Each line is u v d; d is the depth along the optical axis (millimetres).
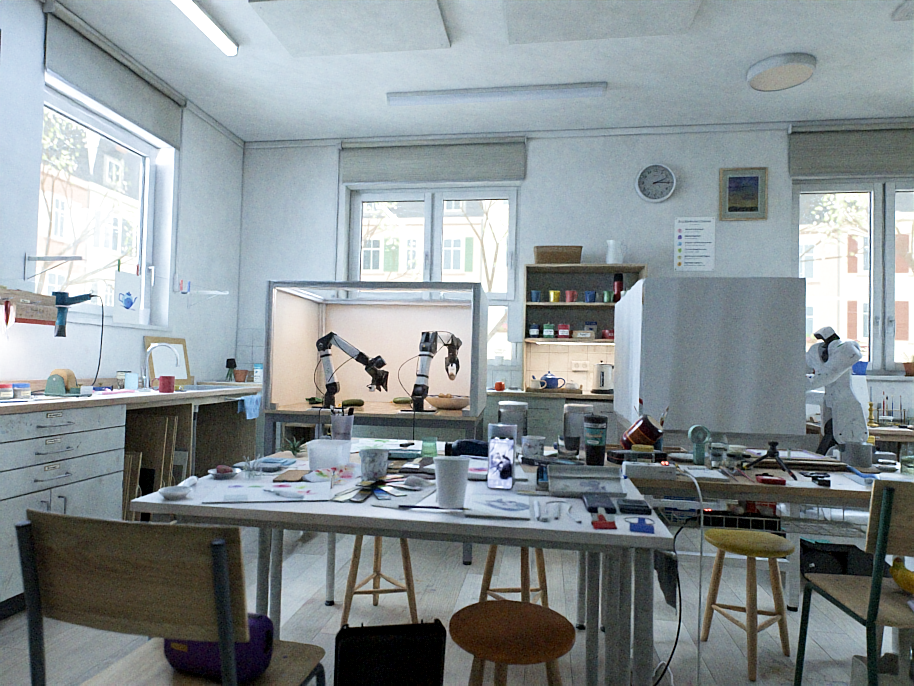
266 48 3576
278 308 3482
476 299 3188
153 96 3929
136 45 3580
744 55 3519
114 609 966
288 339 3645
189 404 3548
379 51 3514
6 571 2312
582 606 2412
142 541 934
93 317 3655
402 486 1582
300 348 3851
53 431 2520
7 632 2261
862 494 1737
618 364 3789
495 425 1673
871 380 4297
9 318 2928
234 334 5055
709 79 3820
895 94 3960
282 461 1910
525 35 3305
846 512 2979
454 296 4921
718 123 4495
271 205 5082
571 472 1651
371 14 3142
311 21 3221
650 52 3512
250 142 5110
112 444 2868
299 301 3815
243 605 940
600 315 4603
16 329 2968
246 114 4549
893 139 4307
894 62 3555
